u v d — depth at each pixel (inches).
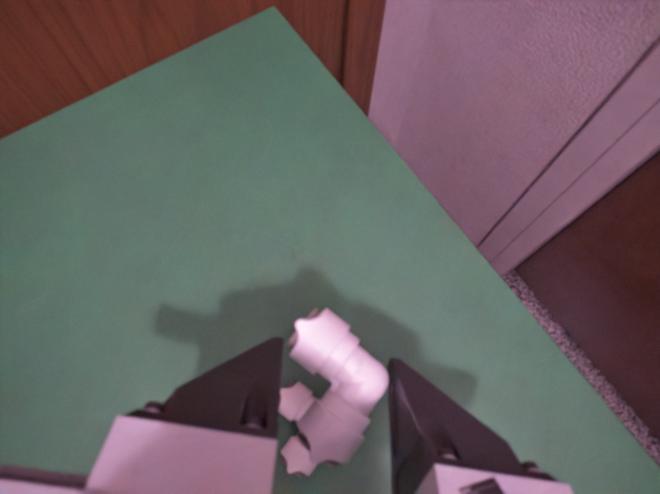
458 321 14.32
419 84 39.16
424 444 5.77
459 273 14.83
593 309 42.88
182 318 14.06
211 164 15.83
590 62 24.85
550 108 28.82
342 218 15.33
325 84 17.08
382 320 14.25
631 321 39.47
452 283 14.72
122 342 13.77
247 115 16.52
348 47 29.29
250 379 6.24
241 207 15.34
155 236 14.90
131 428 4.83
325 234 15.12
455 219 46.62
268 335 13.98
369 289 14.56
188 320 14.05
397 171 15.98
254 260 14.75
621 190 32.97
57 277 14.35
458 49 32.86
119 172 15.61
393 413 7.25
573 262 41.63
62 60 19.19
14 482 4.54
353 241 15.07
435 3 32.29
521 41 27.90
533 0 25.70
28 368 13.43
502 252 41.64
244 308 14.23
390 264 14.86
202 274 14.54
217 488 4.57
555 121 29.04
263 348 7.13
